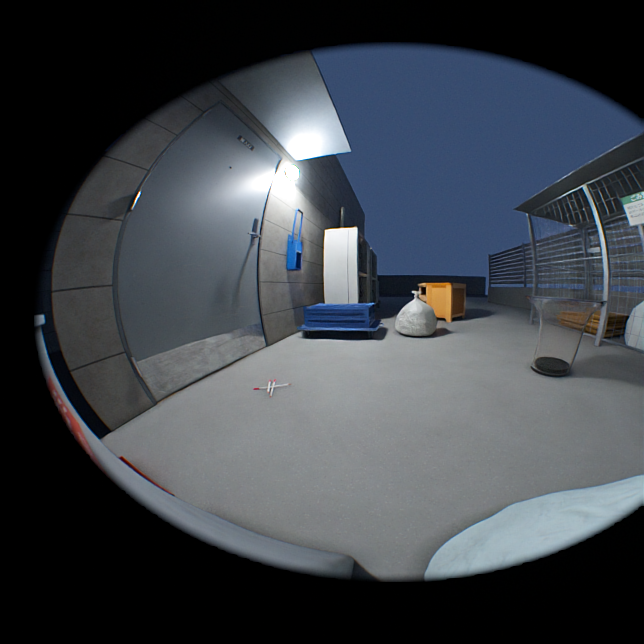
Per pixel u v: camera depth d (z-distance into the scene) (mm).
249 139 484
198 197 469
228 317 882
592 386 517
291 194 1299
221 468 180
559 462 205
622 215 918
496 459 290
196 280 638
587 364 739
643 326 655
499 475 228
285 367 907
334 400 629
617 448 142
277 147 780
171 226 404
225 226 742
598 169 480
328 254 1955
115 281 210
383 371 914
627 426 200
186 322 587
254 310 1126
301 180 1369
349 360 1059
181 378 497
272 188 1013
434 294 2291
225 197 643
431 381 793
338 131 755
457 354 1135
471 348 1239
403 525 105
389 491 216
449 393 678
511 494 152
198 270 640
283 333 1481
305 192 1531
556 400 501
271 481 196
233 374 741
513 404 541
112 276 193
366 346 1335
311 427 452
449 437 414
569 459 200
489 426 440
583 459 176
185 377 522
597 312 1362
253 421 426
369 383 783
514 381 717
